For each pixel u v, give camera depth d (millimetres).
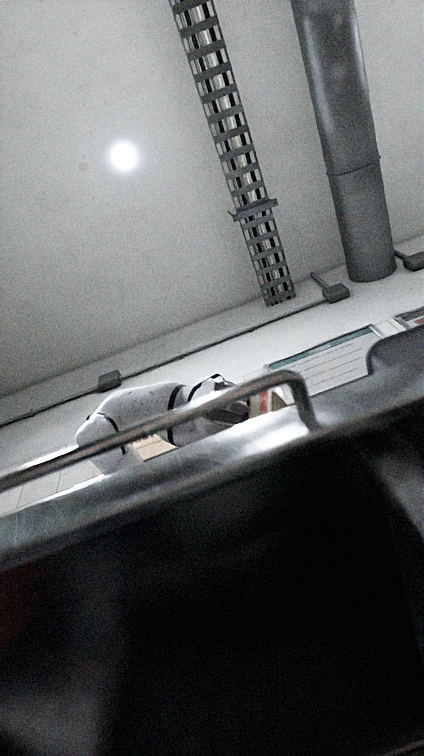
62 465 399
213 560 503
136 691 592
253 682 622
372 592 570
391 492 367
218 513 472
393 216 2457
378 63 2117
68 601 498
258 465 408
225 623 555
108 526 415
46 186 2148
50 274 2332
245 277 2490
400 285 2129
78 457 398
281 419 433
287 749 721
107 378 2240
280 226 2393
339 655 623
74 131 2063
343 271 2465
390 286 2153
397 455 394
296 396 404
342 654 623
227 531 486
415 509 346
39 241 2253
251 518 482
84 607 506
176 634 551
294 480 467
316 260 2506
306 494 478
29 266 2300
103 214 2240
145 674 578
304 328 2097
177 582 510
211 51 1857
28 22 1866
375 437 420
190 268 2424
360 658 634
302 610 566
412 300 1984
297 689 646
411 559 548
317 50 1797
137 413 931
